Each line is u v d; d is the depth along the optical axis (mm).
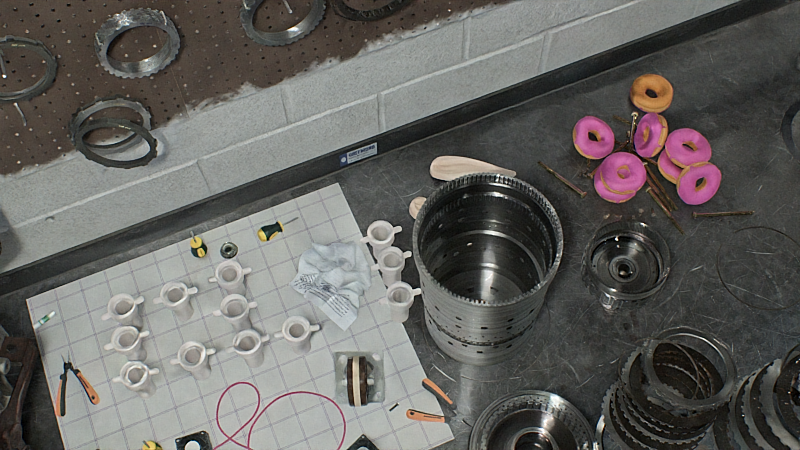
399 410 2041
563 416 1861
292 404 2053
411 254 2212
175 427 2037
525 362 2084
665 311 2131
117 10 1615
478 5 1987
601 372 2069
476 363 2048
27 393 2081
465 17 2002
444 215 1941
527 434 1851
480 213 1987
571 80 2407
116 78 1744
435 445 2004
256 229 2252
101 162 1835
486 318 1808
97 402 2057
